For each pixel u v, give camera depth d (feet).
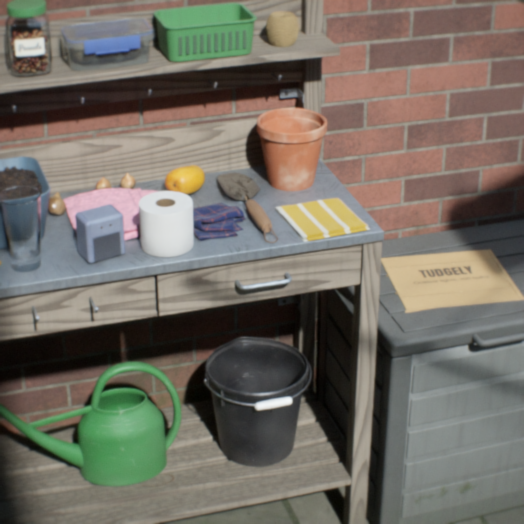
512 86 10.295
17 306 8.142
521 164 10.694
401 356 9.137
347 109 9.912
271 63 9.353
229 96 9.539
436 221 10.688
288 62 9.393
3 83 8.378
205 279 8.493
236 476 9.795
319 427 10.382
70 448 9.578
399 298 9.593
